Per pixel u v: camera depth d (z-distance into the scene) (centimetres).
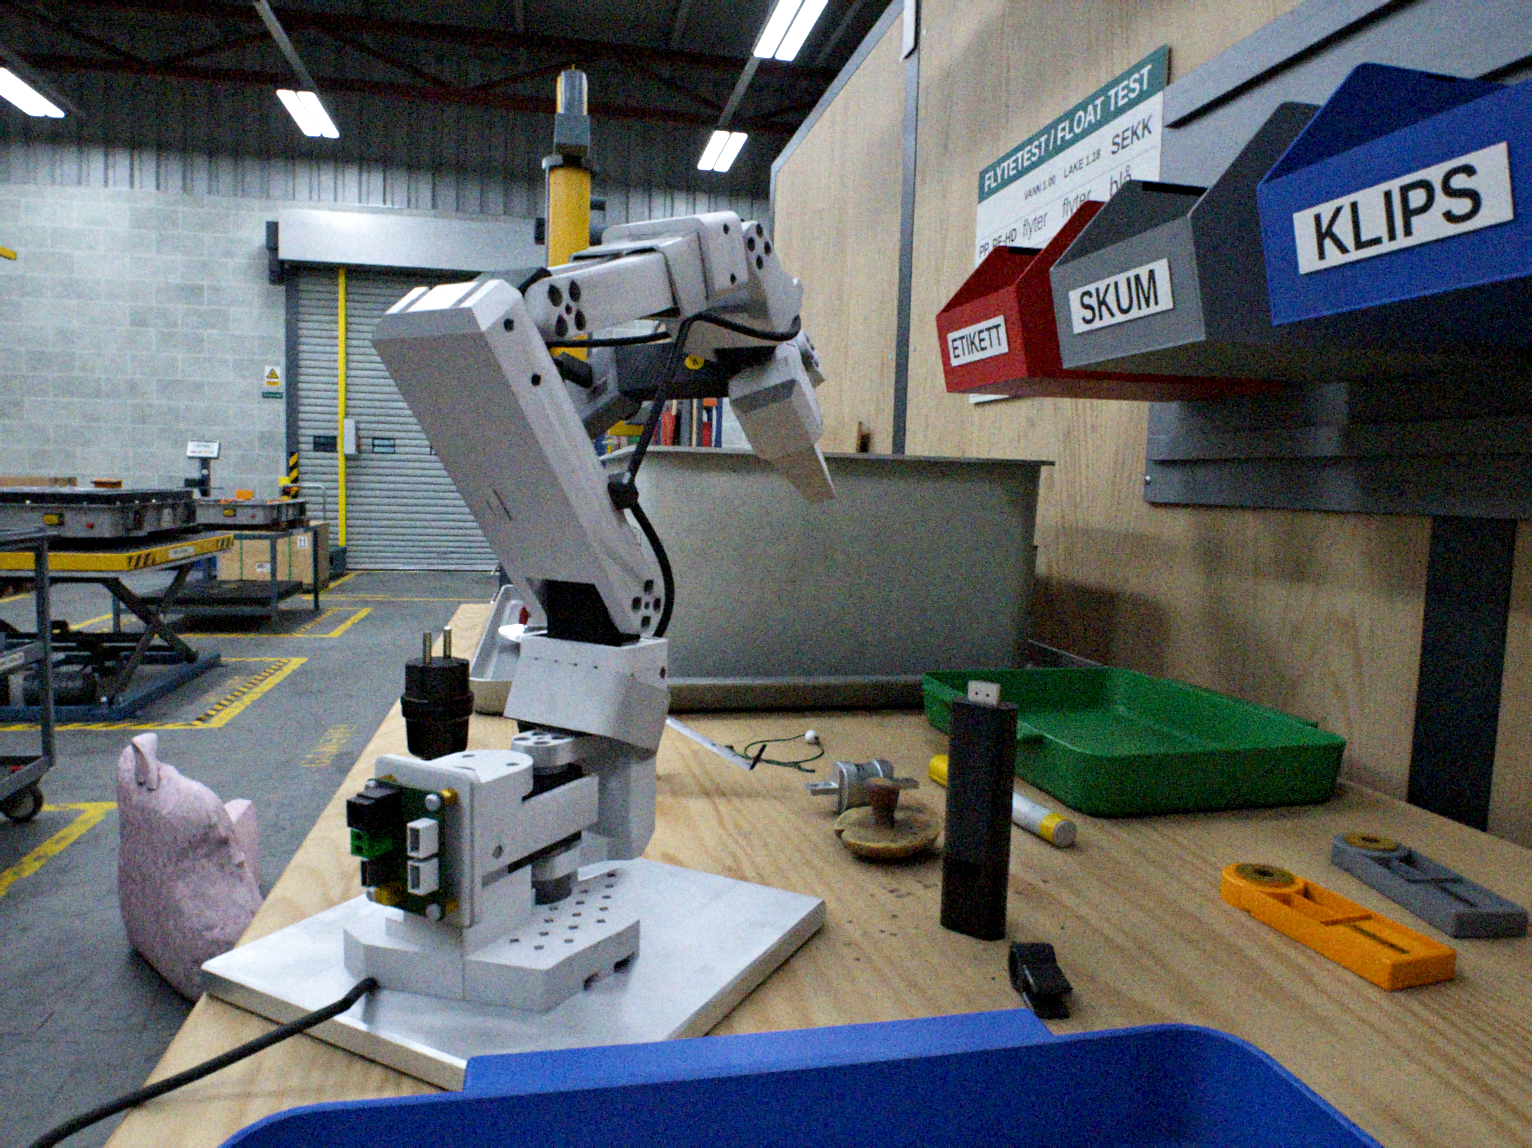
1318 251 42.9
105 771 355.5
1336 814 60.3
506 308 32.1
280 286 1062.9
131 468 1047.8
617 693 38.4
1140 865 51.3
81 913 241.6
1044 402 116.0
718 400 870.4
